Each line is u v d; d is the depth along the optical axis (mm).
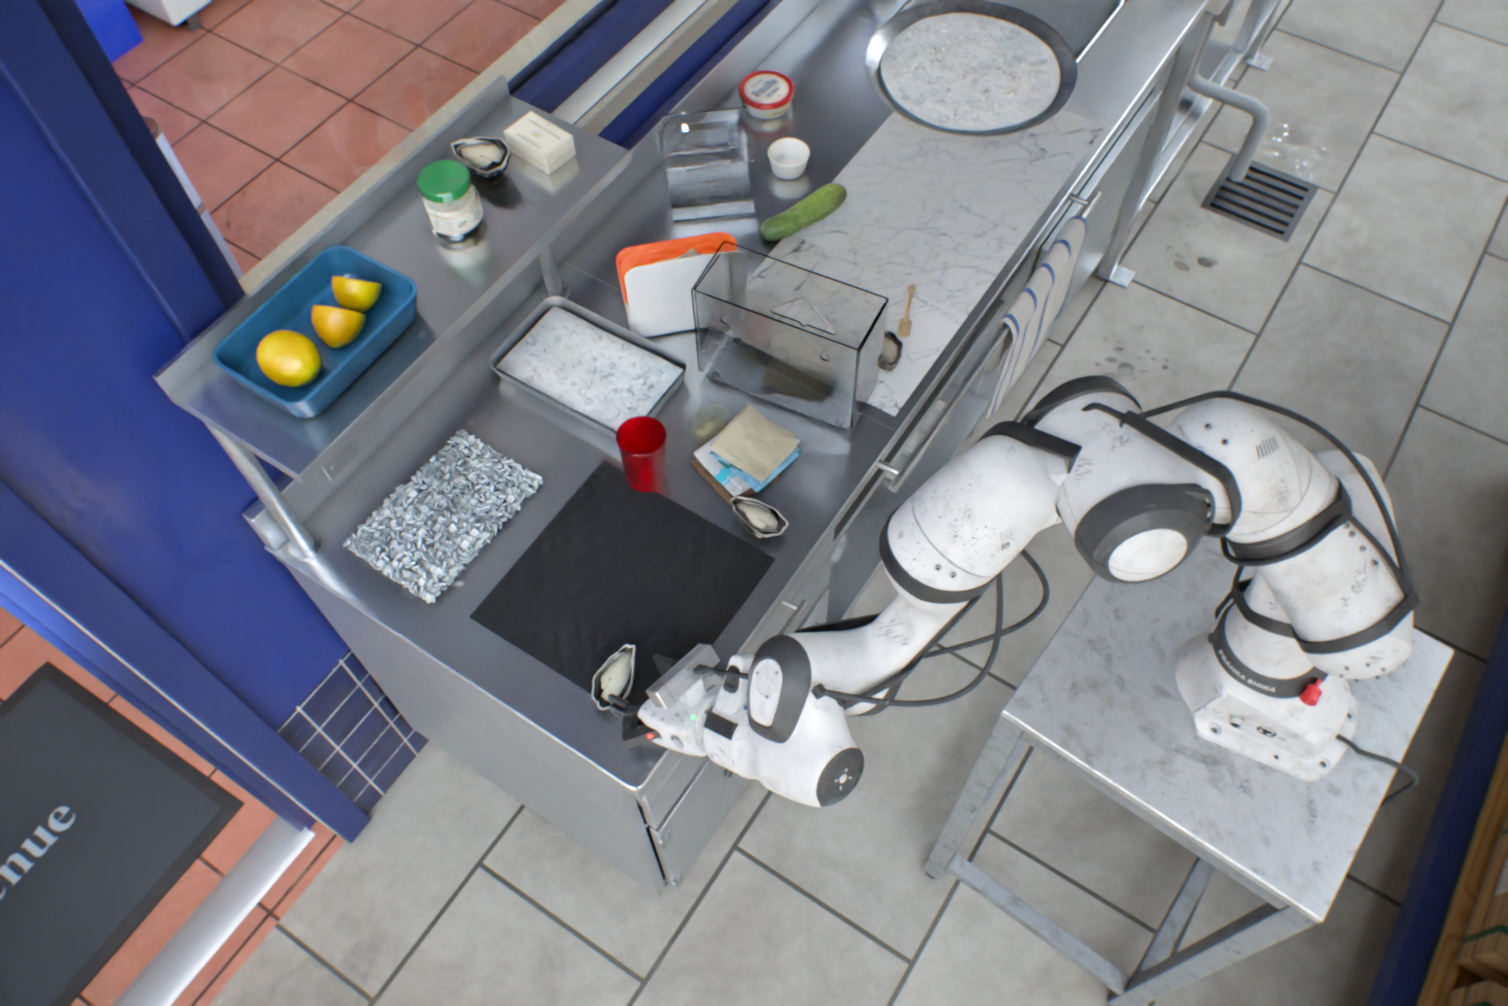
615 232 1915
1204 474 1014
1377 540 1082
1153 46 2152
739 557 1592
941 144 2017
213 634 1612
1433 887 1976
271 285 1340
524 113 1525
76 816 2289
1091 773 1433
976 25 1945
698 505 1637
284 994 2120
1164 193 3174
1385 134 3289
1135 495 974
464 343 1751
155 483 1383
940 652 1270
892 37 1941
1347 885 2206
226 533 1534
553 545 1604
